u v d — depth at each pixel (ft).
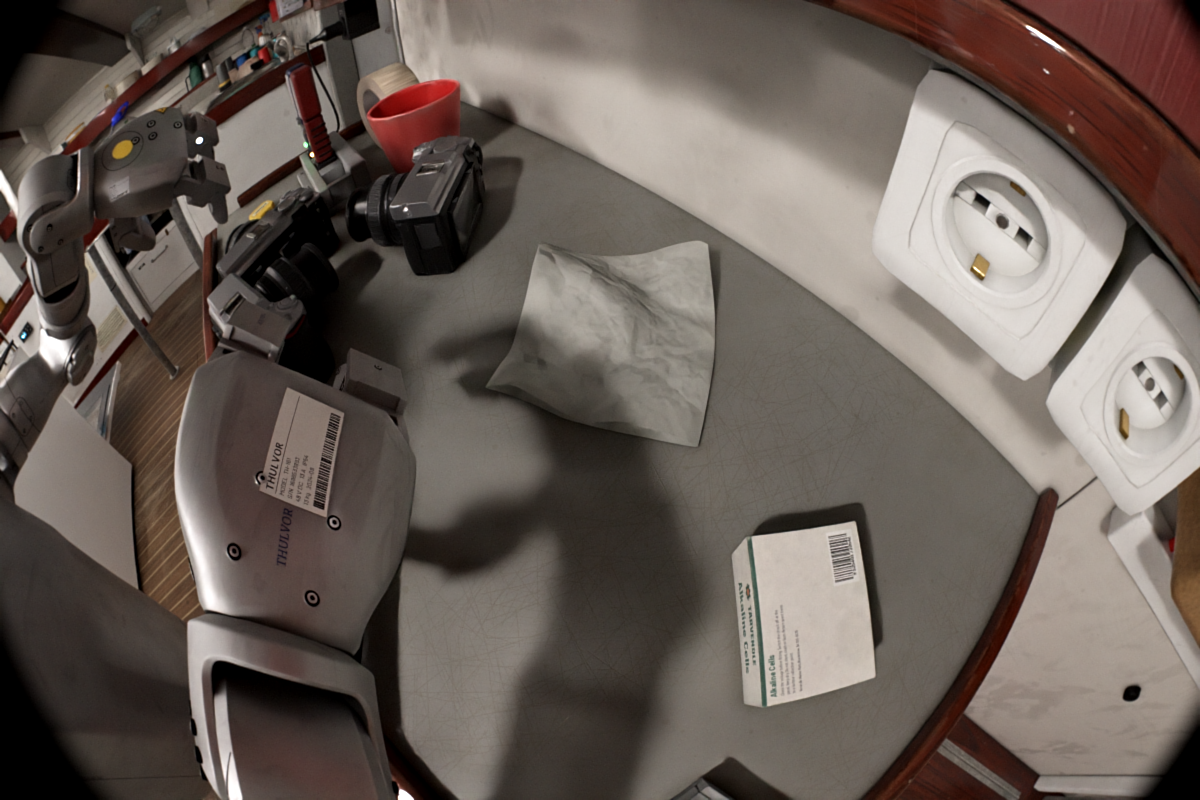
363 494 0.390
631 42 1.102
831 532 0.719
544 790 0.544
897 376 1.044
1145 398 0.236
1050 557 0.821
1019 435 0.832
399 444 0.467
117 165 0.365
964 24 0.168
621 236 1.322
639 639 0.729
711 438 0.959
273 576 0.272
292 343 0.888
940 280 0.420
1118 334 0.234
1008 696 1.118
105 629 0.281
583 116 1.473
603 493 0.892
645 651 0.716
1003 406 0.849
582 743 0.609
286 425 0.362
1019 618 0.991
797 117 0.910
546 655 0.709
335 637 0.291
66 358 0.475
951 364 0.942
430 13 1.708
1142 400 0.241
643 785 0.555
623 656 0.711
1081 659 0.692
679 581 0.791
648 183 1.454
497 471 0.916
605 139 1.470
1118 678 0.486
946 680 0.603
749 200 1.188
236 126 3.475
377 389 0.545
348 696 0.327
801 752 0.572
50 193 0.203
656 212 1.391
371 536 0.373
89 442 2.603
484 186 1.441
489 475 0.911
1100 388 0.277
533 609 0.759
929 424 0.963
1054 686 0.830
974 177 0.351
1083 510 0.679
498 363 1.068
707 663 0.699
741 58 0.905
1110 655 0.550
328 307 1.188
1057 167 0.227
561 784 0.554
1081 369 0.295
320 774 0.169
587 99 1.400
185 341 5.074
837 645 0.602
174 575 2.985
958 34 0.178
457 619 0.739
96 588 0.340
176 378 4.644
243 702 0.176
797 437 0.956
